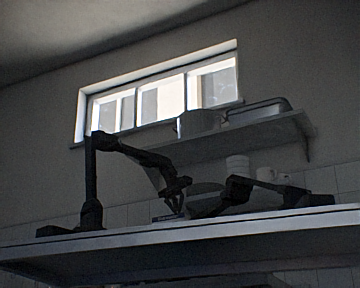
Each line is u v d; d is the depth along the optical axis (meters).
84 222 1.705
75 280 1.859
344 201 2.347
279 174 2.407
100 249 1.380
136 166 3.030
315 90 2.654
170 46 3.287
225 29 3.118
